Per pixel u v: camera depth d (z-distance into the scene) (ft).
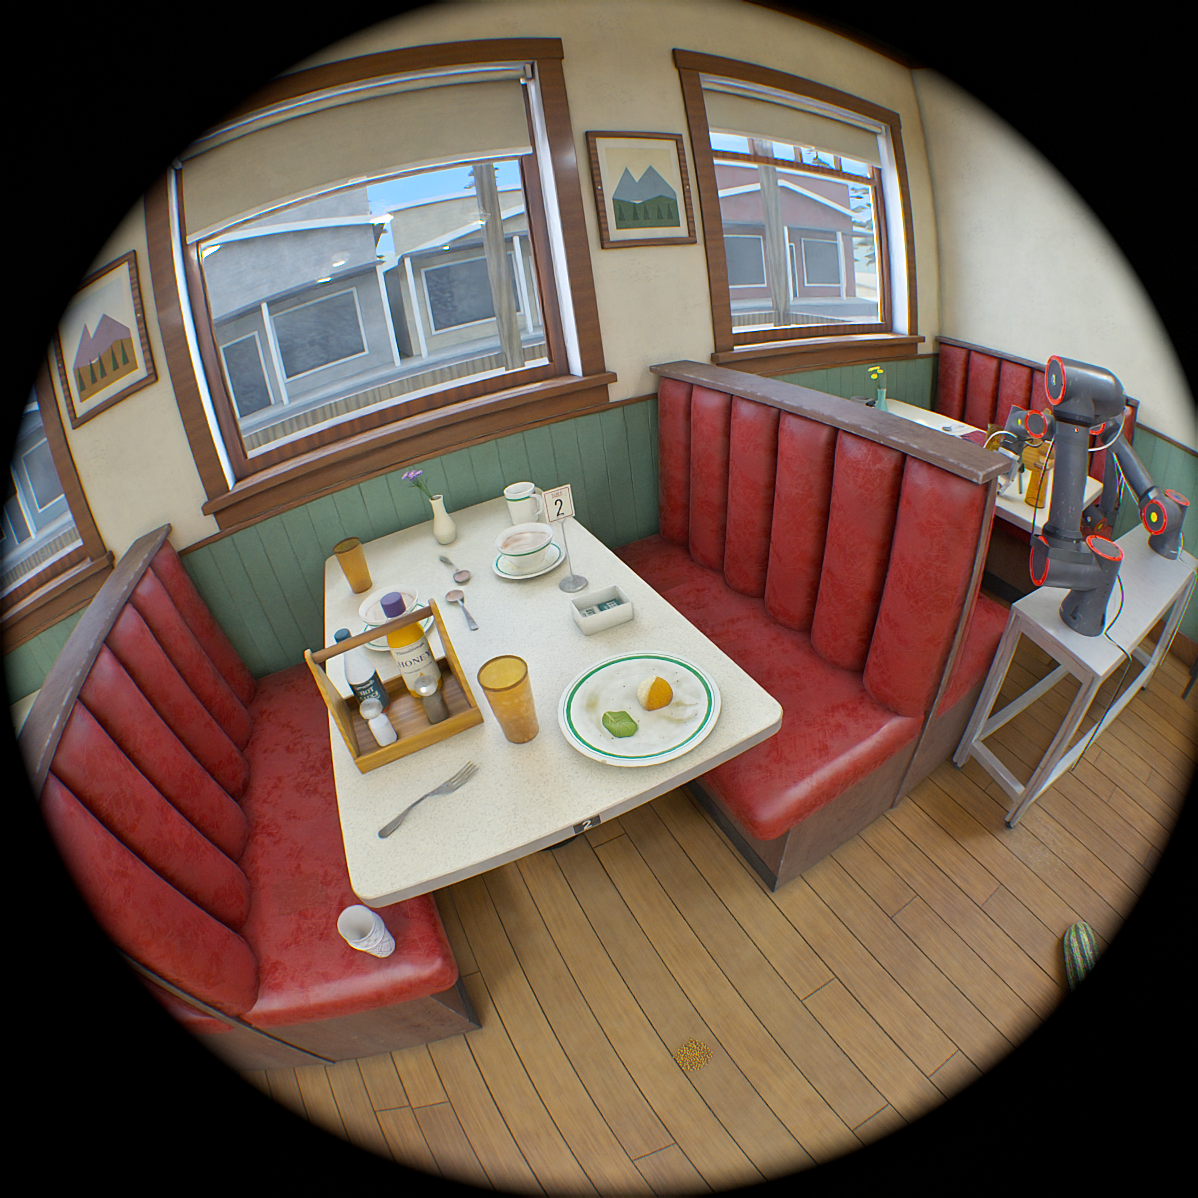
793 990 3.240
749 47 3.984
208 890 2.384
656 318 5.491
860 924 3.599
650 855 4.593
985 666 4.036
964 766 4.676
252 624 4.948
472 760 2.658
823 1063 2.615
